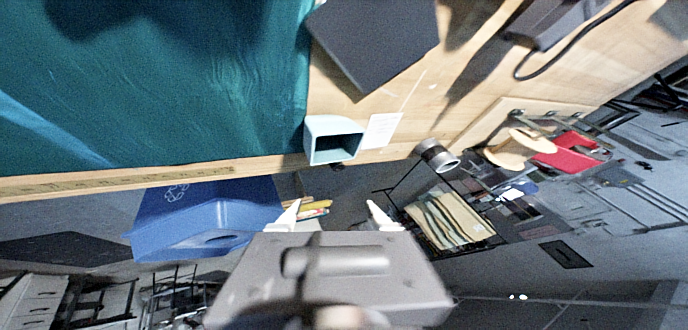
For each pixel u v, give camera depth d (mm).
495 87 432
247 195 1005
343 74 280
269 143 354
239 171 400
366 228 5434
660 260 3723
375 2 200
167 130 267
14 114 197
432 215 2383
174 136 278
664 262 3688
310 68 256
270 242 142
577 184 4492
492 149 593
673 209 3485
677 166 3362
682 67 2870
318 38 213
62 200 1287
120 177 313
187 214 813
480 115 519
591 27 232
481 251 6686
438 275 9349
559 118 652
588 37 384
